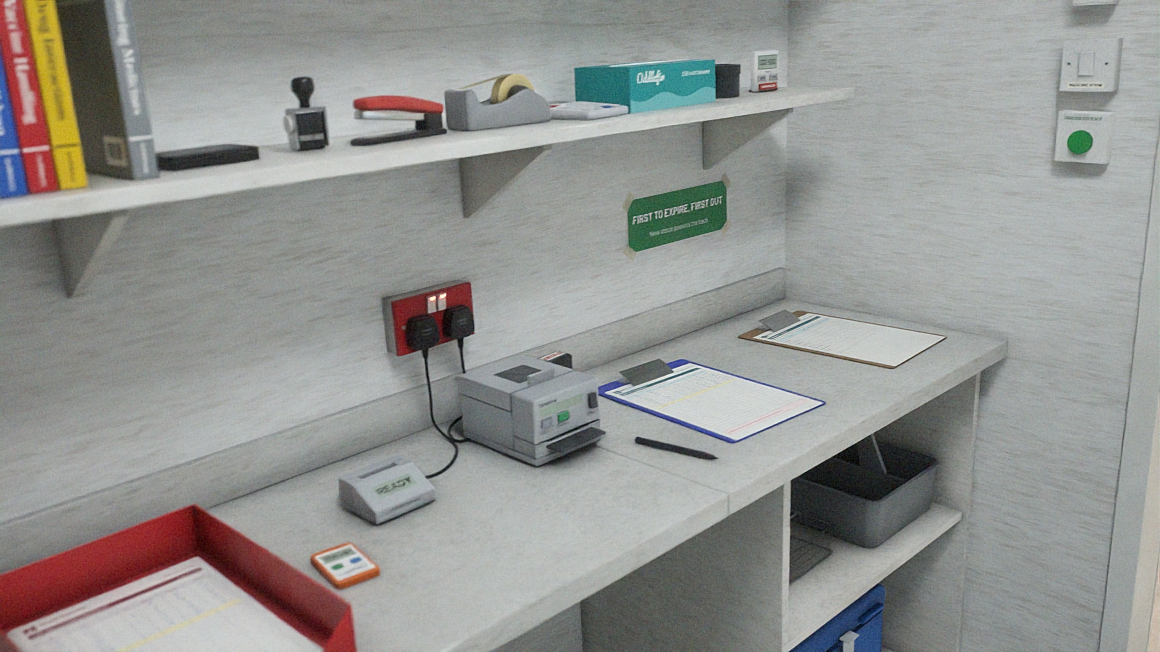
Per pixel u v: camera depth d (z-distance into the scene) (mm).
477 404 1514
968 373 1814
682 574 1743
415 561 1210
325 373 1484
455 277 1622
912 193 2011
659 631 1821
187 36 1261
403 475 1353
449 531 1279
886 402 1635
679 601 1764
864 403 1635
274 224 1387
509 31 1613
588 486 1386
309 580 1055
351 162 1179
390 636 1062
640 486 1379
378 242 1509
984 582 2096
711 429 1550
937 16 1893
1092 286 1805
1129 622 1887
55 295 1205
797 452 1464
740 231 2134
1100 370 1829
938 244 1997
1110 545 1889
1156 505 1874
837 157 2113
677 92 1647
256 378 1408
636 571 1829
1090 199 1773
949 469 2051
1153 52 1651
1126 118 1703
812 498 1982
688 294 2048
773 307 2197
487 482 1412
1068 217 1807
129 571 1193
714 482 1381
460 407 1654
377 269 1516
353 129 1447
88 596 1158
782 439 1511
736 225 2121
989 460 2025
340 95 1423
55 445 1235
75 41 1083
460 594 1135
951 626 2133
